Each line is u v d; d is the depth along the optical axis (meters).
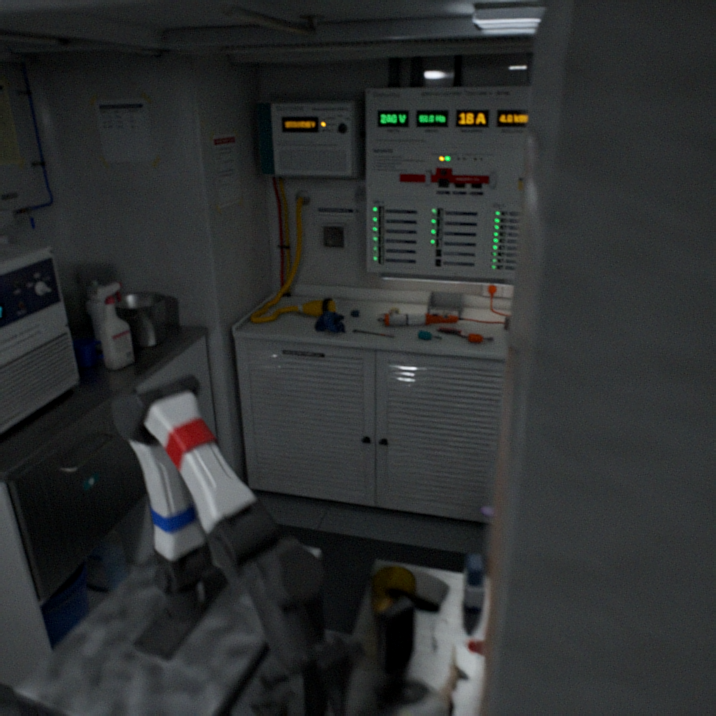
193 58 2.186
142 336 2.331
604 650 0.208
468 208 2.584
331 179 2.822
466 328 2.618
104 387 2.035
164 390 0.900
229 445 2.786
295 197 2.889
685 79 0.142
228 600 1.070
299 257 2.919
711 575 0.188
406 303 2.938
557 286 0.167
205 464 0.811
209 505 0.786
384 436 2.642
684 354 0.165
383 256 2.752
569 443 0.183
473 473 2.607
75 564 1.882
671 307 0.161
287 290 3.040
